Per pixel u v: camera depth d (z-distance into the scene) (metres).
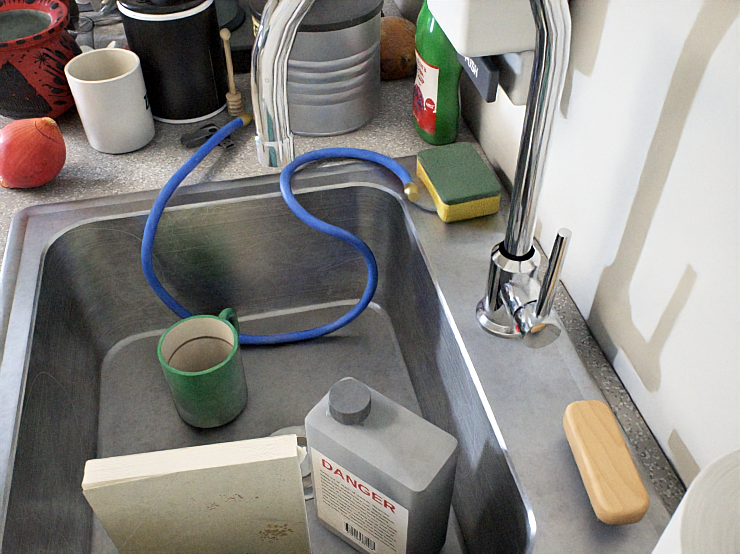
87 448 0.730
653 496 0.528
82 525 0.671
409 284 0.785
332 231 0.771
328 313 0.899
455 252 0.723
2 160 0.758
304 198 0.804
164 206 0.769
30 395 0.613
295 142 0.869
